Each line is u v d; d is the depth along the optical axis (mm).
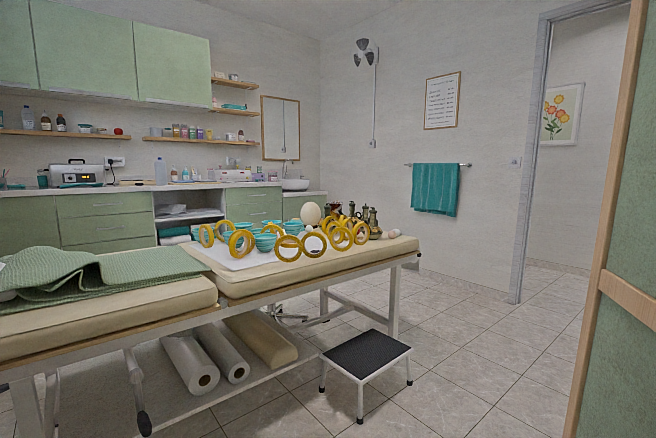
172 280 1013
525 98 2255
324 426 1299
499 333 2036
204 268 1092
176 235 2769
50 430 982
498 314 2300
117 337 841
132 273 1018
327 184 4096
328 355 1454
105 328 816
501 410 1387
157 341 1465
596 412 567
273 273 1129
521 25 2220
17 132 2224
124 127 2746
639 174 493
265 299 1140
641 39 505
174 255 1231
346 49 3568
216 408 1390
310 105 3942
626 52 533
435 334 2022
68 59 2212
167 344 1299
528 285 2869
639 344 466
